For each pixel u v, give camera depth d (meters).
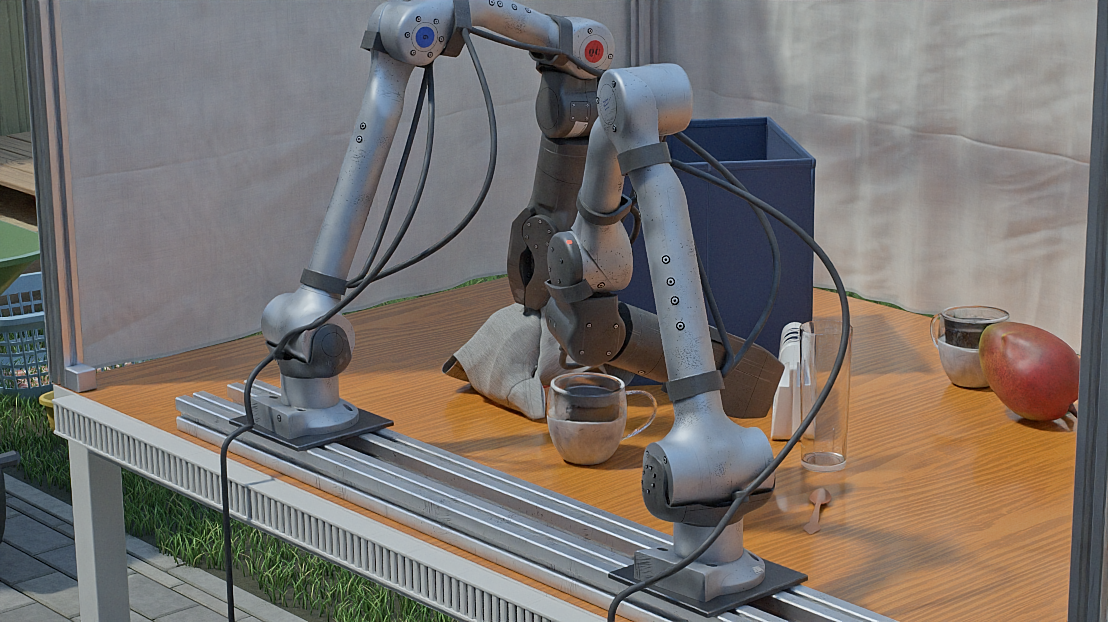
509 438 2.813
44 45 2.905
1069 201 3.083
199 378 3.053
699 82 3.557
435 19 2.663
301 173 3.254
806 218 2.972
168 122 3.083
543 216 2.854
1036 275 3.152
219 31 3.112
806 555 2.449
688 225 2.264
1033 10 3.072
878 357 3.106
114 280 3.086
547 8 3.483
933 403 2.921
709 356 2.250
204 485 2.751
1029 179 3.129
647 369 2.509
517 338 2.896
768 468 2.234
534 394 2.868
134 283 3.101
